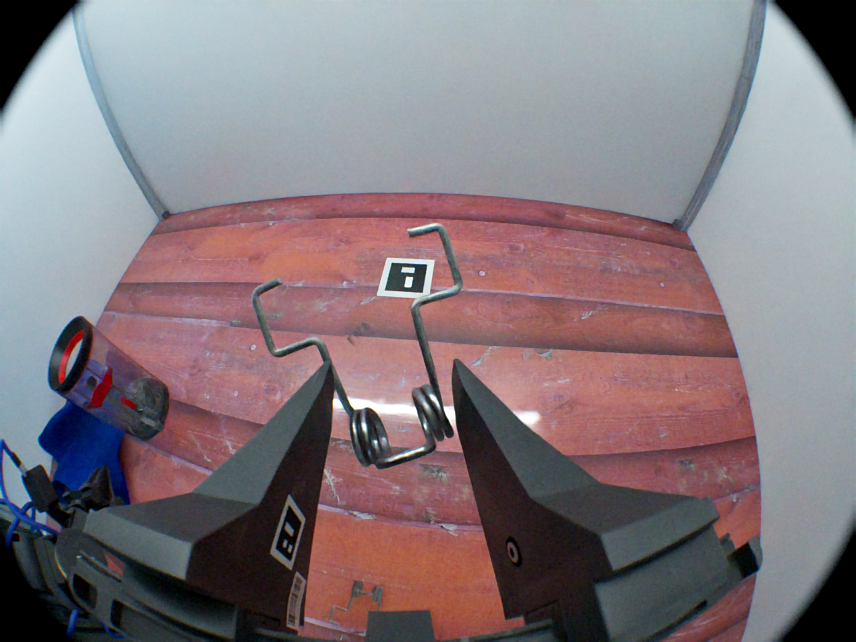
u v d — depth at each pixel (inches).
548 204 24.25
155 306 20.80
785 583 4.47
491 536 3.00
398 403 16.19
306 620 10.15
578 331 17.89
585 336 17.68
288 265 21.81
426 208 24.27
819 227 7.33
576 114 17.61
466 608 10.61
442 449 14.84
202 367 17.66
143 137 19.20
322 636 9.71
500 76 16.40
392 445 15.04
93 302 19.86
